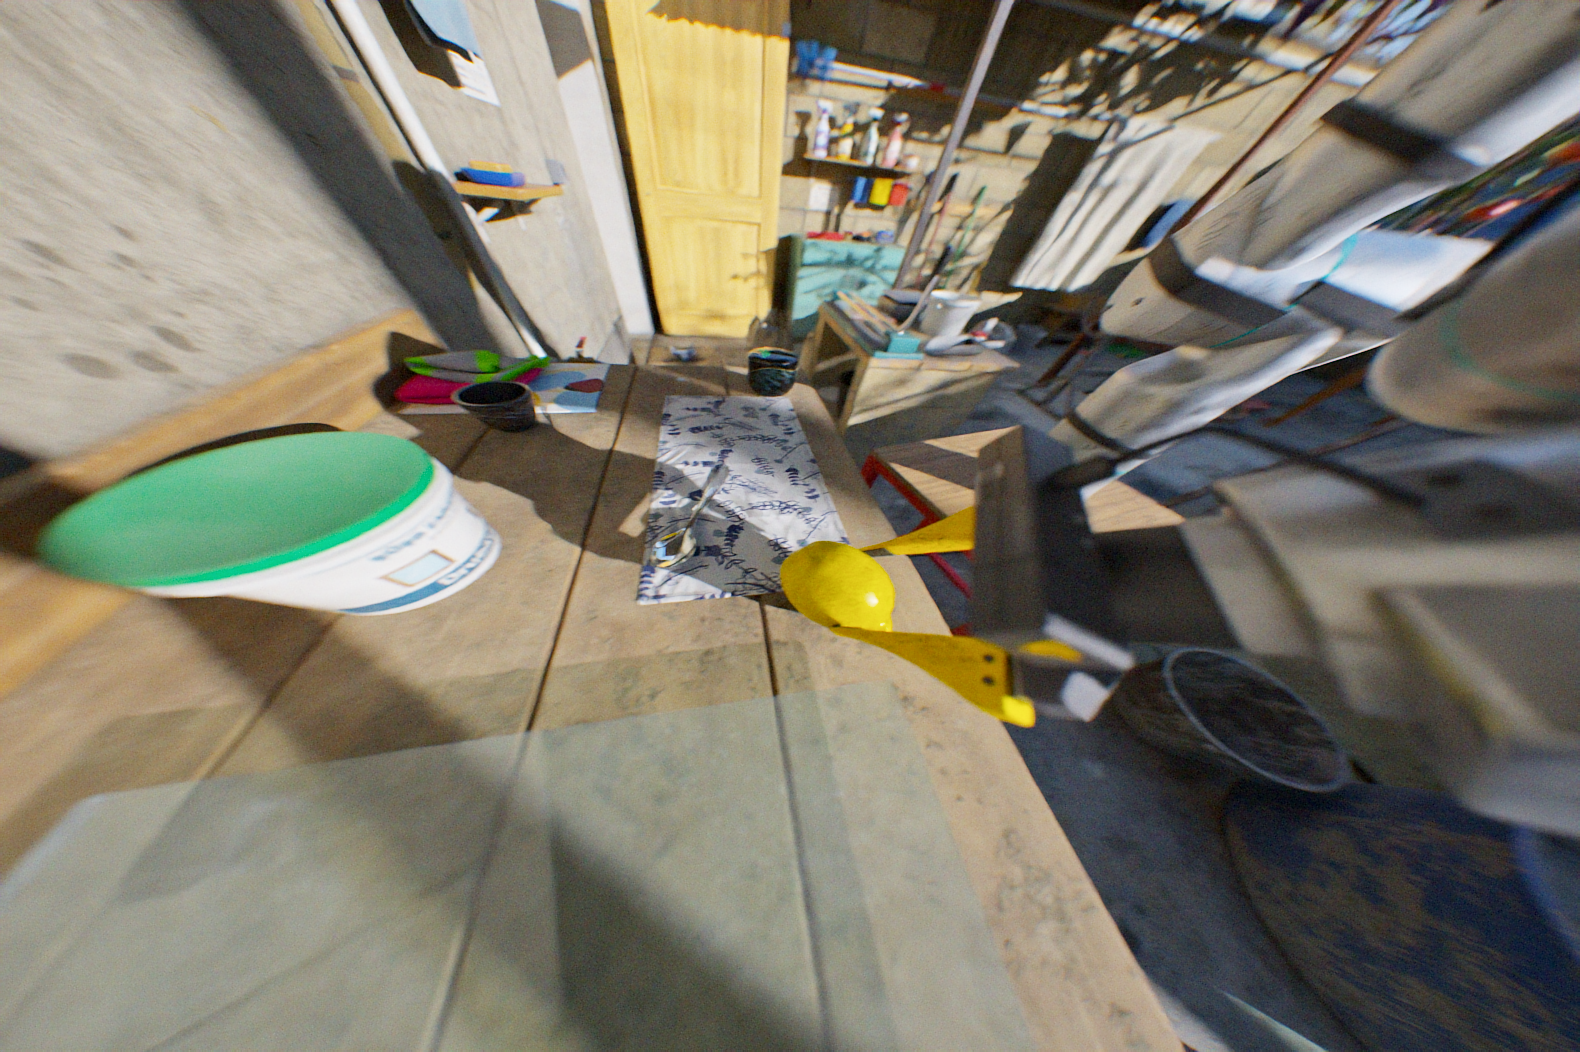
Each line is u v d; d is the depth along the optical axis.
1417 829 0.602
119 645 0.216
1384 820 0.637
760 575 0.297
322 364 0.363
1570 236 0.091
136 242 0.274
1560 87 0.181
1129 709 0.923
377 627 0.238
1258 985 0.629
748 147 2.090
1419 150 0.209
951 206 2.585
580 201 1.334
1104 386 0.436
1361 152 0.222
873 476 0.713
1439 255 0.262
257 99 0.359
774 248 2.503
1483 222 1.773
